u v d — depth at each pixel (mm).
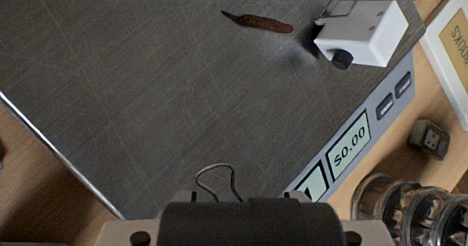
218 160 326
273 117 346
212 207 122
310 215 118
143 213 302
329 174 423
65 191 336
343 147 419
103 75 279
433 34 505
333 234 112
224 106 324
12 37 252
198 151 317
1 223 317
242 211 120
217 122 322
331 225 115
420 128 514
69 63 268
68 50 267
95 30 274
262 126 342
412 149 526
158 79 297
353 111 387
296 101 356
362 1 333
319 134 371
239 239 111
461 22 525
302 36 352
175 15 298
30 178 323
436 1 519
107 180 287
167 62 299
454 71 530
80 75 272
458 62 531
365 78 390
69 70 269
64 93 269
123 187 293
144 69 292
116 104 285
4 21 249
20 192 321
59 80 267
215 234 112
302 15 350
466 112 550
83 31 270
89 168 281
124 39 283
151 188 303
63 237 339
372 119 440
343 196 479
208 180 324
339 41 326
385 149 503
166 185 308
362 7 330
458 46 527
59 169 332
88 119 277
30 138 320
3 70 251
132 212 298
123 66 285
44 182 328
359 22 323
